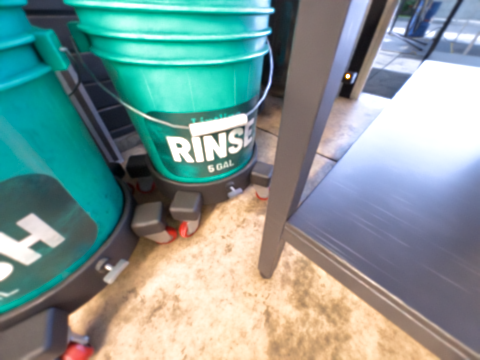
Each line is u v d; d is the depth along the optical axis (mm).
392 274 187
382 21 915
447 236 222
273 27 668
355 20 108
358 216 238
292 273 399
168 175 406
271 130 848
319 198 258
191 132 301
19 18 180
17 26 175
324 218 234
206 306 350
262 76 797
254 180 468
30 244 207
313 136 153
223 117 315
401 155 342
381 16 909
